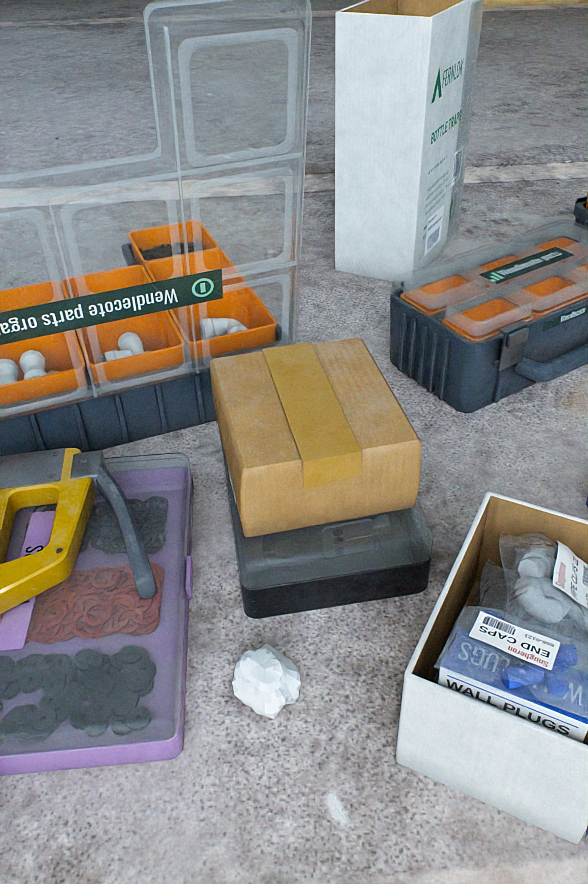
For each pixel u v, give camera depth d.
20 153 1.651
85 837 0.496
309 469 0.573
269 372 0.668
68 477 0.670
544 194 1.373
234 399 0.638
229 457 0.623
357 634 0.618
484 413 0.852
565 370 0.820
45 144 1.698
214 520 0.728
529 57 2.244
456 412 0.855
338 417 0.610
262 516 0.592
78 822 0.504
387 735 0.547
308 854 0.484
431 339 0.840
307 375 0.660
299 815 0.504
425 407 0.864
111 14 3.061
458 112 1.061
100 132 1.760
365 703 0.568
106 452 0.816
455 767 0.496
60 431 0.780
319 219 1.310
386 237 1.075
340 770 0.527
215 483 0.771
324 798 0.512
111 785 0.523
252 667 0.555
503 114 1.783
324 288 1.105
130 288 0.655
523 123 1.722
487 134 1.664
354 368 0.668
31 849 0.491
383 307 1.054
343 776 0.524
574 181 1.421
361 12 0.984
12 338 0.646
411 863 0.478
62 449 0.701
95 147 1.670
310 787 0.518
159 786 0.522
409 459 0.591
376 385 0.646
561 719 0.430
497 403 0.866
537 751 0.443
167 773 0.529
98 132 1.760
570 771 0.439
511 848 0.483
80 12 3.122
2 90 2.106
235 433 0.602
